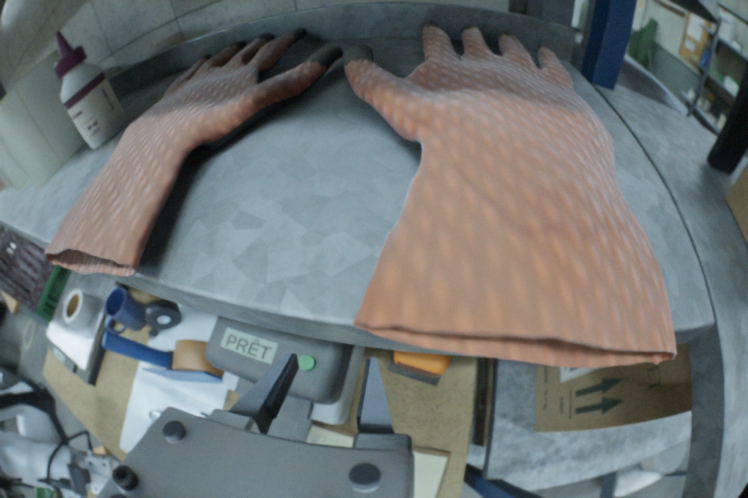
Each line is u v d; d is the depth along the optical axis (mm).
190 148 98
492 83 95
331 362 321
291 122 121
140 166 89
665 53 1249
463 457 348
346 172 96
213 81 133
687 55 931
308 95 136
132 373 465
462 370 438
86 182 130
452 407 403
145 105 187
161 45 252
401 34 185
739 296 50
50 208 125
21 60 202
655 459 417
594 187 57
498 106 83
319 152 105
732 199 78
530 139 71
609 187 59
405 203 67
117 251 65
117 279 97
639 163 88
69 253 83
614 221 51
